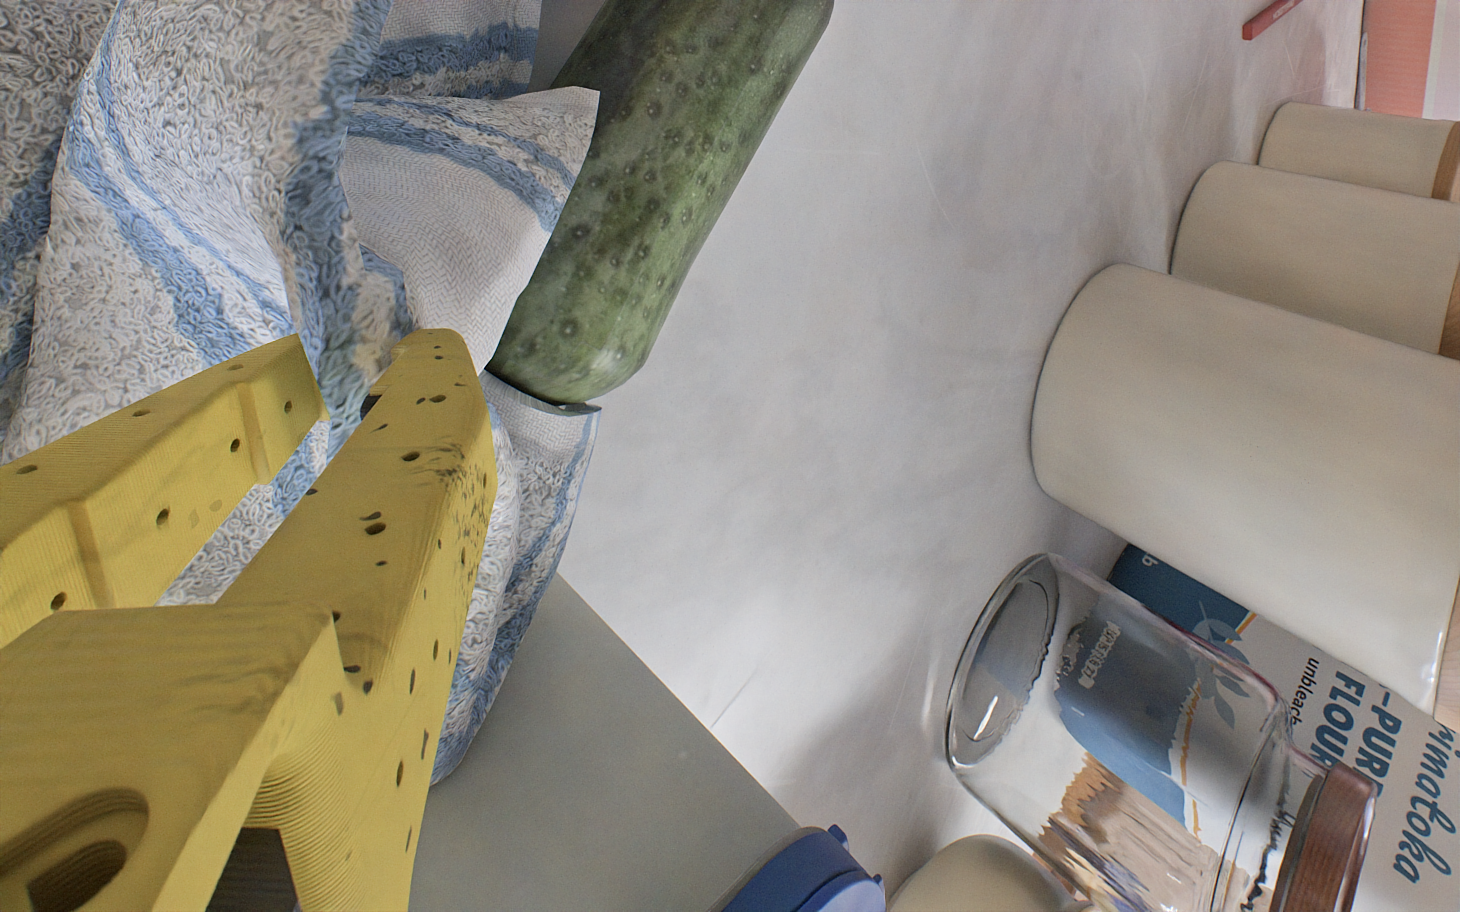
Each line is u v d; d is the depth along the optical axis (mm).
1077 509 453
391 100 156
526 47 208
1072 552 527
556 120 174
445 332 109
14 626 71
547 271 178
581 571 255
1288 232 519
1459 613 317
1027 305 431
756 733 329
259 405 97
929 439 385
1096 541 553
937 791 447
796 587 332
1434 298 460
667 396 268
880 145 325
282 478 140
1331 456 358
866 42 309
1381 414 358
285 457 101
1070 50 420
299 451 141
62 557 76
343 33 109
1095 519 446
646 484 268
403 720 62
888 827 416
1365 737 465
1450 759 446
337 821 52
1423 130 608
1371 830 431
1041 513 484
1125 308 446
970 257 385
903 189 340
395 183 133
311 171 100
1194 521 390
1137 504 412
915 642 405
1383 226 493
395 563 68
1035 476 471
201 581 136
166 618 50
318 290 97
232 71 106
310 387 106
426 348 103
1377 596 338
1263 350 401
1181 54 523
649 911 150
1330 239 503
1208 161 589
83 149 122
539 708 190
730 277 279
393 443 84
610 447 255
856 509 352
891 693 397
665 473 273
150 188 119
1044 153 418
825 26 224
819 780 365
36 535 73
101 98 118
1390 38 824
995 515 444
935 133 349
